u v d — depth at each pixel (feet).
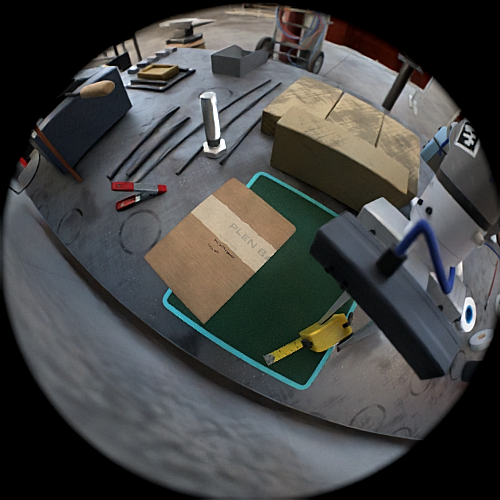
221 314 1.079
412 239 0.275
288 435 0.900
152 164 1.305
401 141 1.266
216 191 1.261
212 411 0.841
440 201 0.358
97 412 0.375
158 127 1.444
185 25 3.733
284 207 1.258
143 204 1.244
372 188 1.041
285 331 1.067
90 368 0.552
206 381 1.216
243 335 1.054
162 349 1.314
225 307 1.090
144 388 0.697
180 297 1.079
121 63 2.400
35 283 0.688
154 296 1.096
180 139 1.373
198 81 1.659
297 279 1.145
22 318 0.418
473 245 0.330
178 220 1.222
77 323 0.767
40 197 1.250
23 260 0.720
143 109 1.525
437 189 0.366
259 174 1.317
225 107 1.496
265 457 0.592
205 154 1.330
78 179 1.250
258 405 1.231
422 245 0.436
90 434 0.275
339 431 1.221
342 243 0.401
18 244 0.778
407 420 0.897
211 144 1.255
